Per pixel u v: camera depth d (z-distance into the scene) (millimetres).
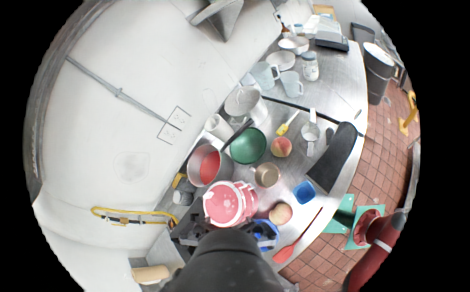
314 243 661
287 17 589
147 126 458
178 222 557
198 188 632
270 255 300
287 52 549
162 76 403
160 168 590
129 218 554
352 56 291
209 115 647
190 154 640
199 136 639
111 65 242
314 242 667
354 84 293
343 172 272
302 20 727
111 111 324
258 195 441
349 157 270
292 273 591
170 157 604
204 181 588
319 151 359
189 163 582
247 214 334
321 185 299
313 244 662
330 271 333
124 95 327
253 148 534
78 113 214
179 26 316
